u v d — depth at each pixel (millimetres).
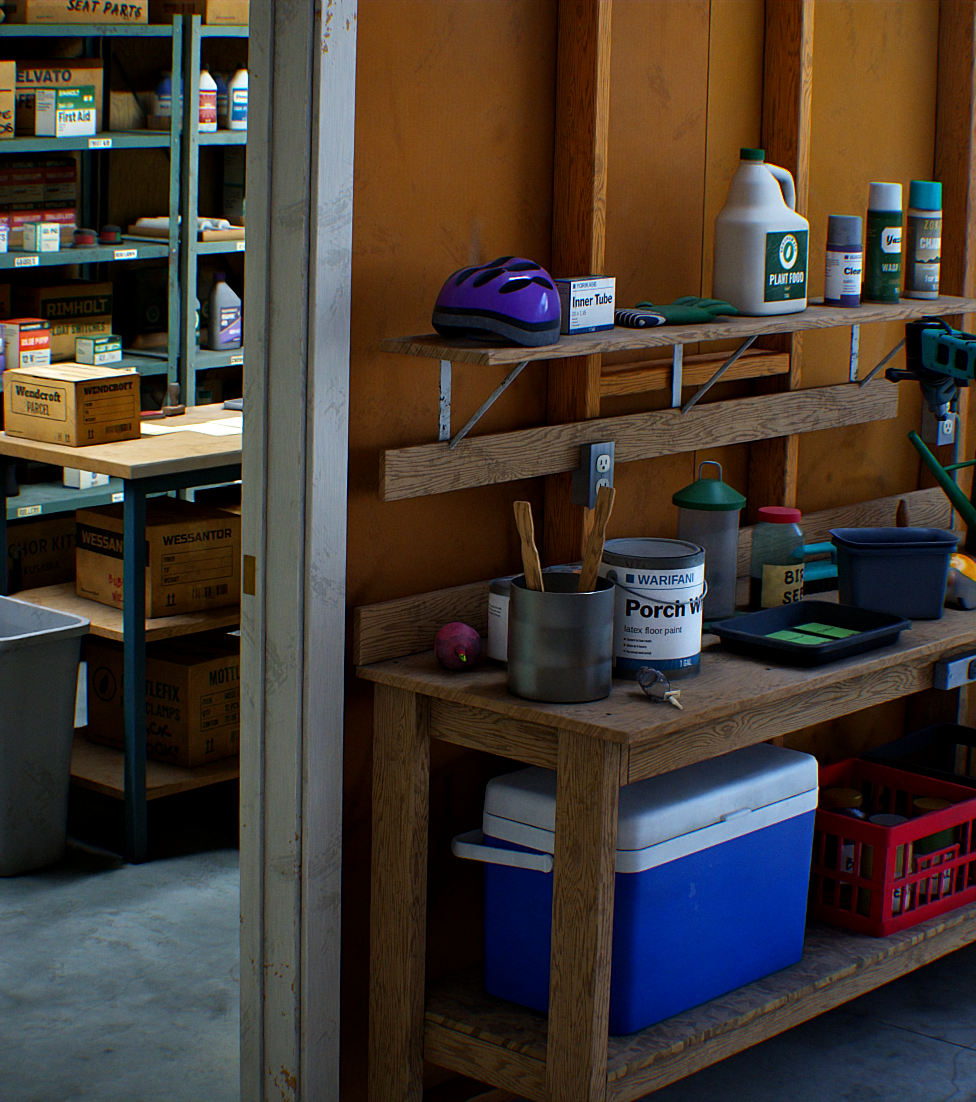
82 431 5779
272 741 4020
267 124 3837
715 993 4215
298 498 3911
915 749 5113
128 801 5761
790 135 4755
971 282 5272
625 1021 4047
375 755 4085
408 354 3954
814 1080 4649
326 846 4048
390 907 4108
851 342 4959
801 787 4301
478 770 4467
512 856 4113
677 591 3974
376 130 4046
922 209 4824
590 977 3845
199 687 5949
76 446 5774
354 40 3825
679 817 4054
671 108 4590
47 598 6012
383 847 4101
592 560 3933
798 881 4344
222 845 5927
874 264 4746
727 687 3966
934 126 5247
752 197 4430
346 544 4139
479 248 4267
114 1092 4515
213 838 5976
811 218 4963
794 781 4283
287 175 3838
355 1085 4352
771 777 4235
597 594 3829
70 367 5965
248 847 4091
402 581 4250
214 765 5992
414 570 4268
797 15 4706
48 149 7120
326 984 4095
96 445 5813
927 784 4800
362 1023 4341
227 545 5946
